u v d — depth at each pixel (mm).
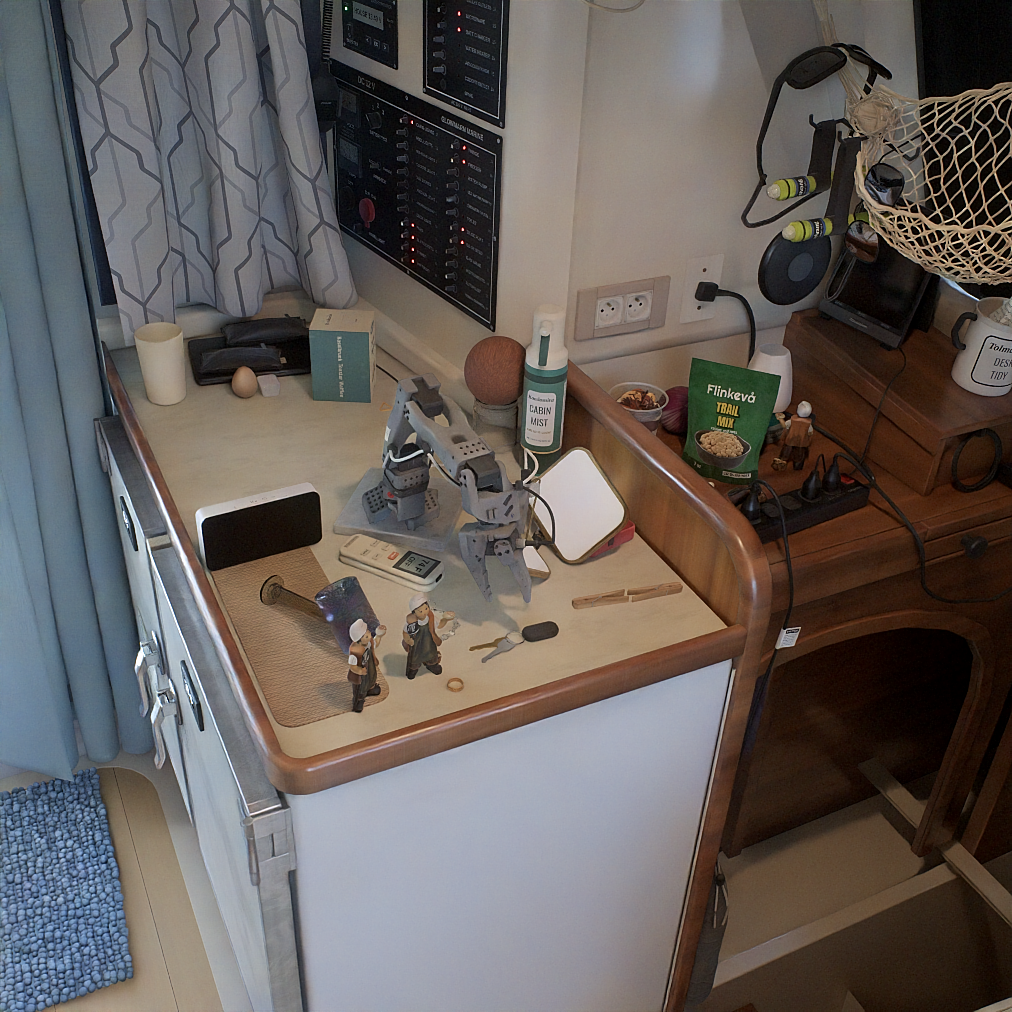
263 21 1810
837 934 2281
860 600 1740
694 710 1459
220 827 1532
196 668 1393
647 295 1786
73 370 1829
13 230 1697
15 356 1810
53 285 1755
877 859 2548
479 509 1327
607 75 1567
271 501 1487
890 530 1694
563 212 1665
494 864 1441
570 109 1583
